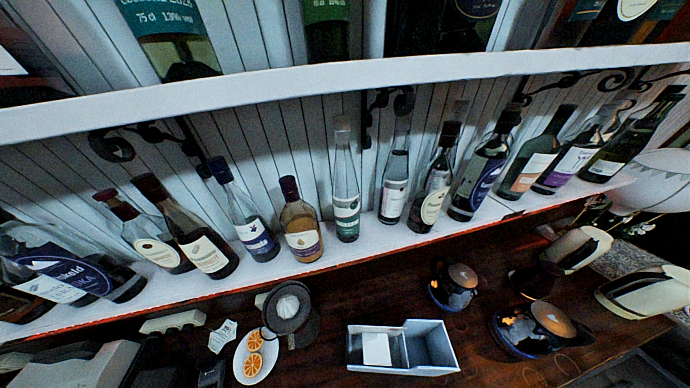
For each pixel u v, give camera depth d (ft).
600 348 1.863
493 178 1.293
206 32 0.597
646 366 2.151
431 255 2.858
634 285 1.908
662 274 1.742
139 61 0.819
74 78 0.797
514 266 2.780
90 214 1.230
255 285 2.225
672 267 1.761
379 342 1.908
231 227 1.621
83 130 0.496
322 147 1.340
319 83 0.570
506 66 0.664
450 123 1.018
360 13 0.899
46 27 0.683
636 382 2.053
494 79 1.290
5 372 1.997
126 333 2.293
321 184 1.552
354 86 0.598
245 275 1.387
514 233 3.164
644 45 0.737
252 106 1.062
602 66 0.758
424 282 2.742
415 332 2.016
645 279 1.765
